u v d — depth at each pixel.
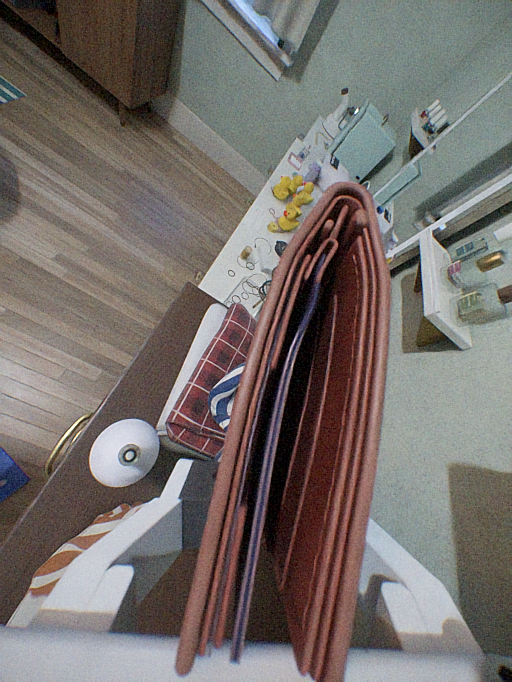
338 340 0.057
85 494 0.322
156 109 1.825
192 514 0.068
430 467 0.402
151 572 0.060
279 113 1.622
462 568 0.313
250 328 0.465
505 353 0.400
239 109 1.674
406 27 1.197
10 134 1.243
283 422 0.084
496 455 0.343
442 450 0.400
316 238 0.058
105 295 1.215
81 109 1.510
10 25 1.454
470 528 0.326
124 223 1.399
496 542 0.301
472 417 0.391
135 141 1.643
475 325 0.465
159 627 0.316
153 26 1.278
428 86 1.325
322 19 1.258
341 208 0.057
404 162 1.141
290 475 0.061
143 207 1.500
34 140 1.295
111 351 1.145
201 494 0.068
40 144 1.305
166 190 1.637
